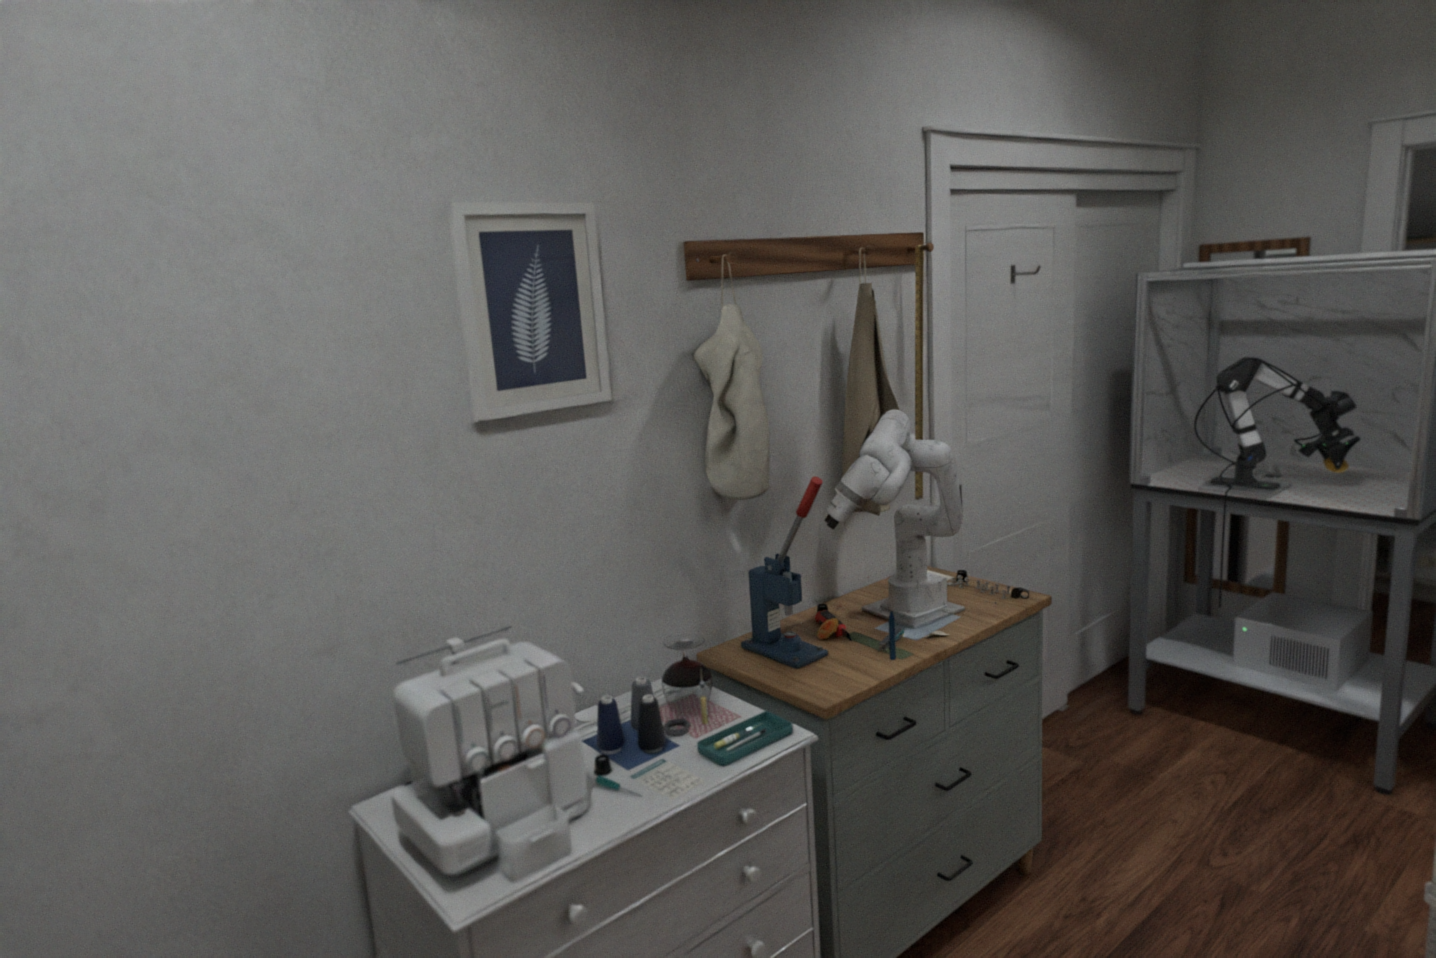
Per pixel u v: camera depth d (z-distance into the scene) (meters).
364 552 1.751
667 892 1.704
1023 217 3.074
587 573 2.086
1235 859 2.721
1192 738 3.387
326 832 1.771
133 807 1.555
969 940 2.461
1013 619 2.412
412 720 1.492
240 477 1.597
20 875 1.468
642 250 2.077
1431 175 4.508
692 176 2.142
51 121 1.378
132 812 1.556
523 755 1.630
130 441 1.488
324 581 1.710
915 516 2.382
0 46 1.334
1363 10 3.279
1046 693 3.561
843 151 2.454
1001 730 2.477
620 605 2.157
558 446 1.997
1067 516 3.503
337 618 1.733
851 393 2.492
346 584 1.736
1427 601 4.498
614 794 1.727
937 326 2.777
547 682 1.590
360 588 1.755
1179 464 3.642
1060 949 2.412
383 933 1.760
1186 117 3.669
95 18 1.398
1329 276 3.384
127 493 1.494
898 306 2.678
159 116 1.462
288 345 1.621
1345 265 2.791
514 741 1.546
